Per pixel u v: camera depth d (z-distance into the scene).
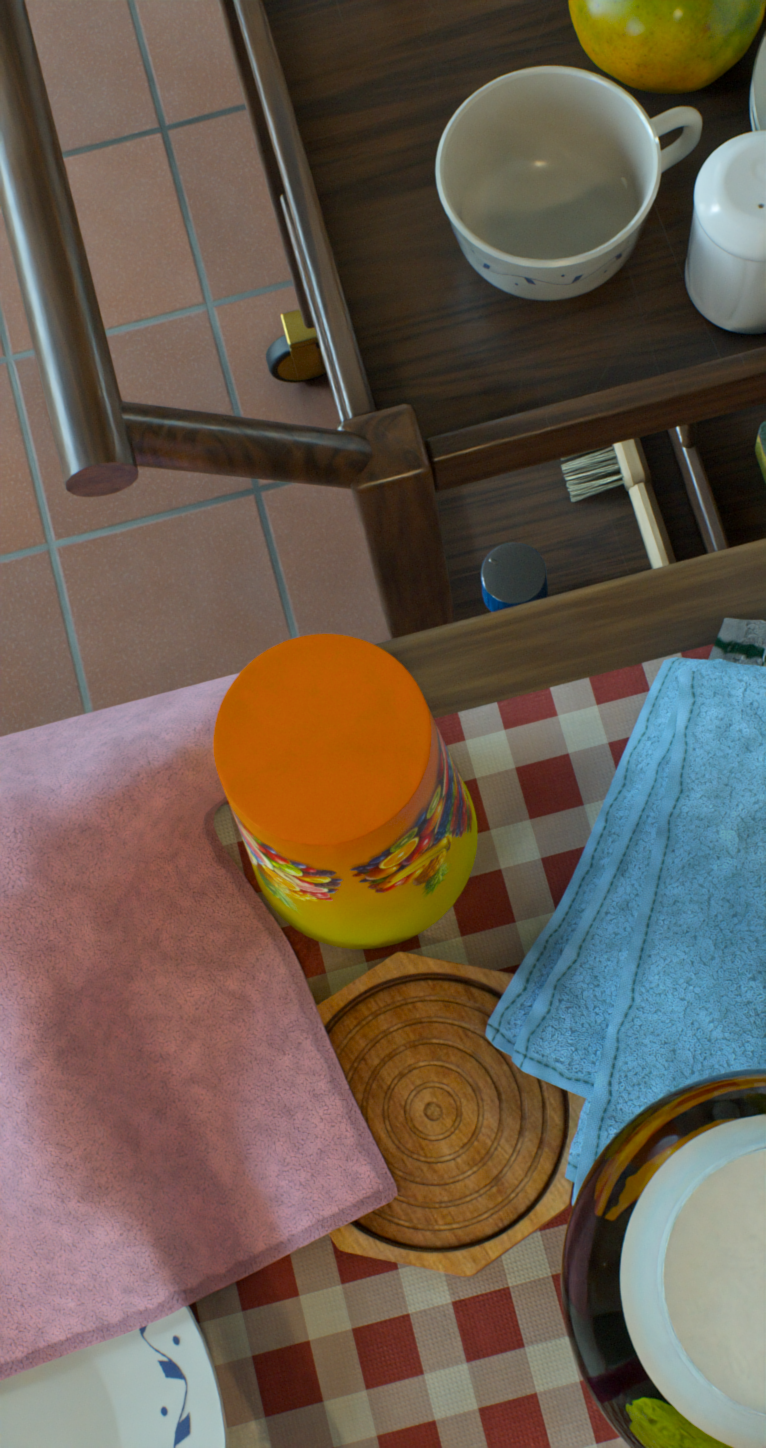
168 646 1.539
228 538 1.558
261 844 0.608
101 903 0.662
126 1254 0.658
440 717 0.722
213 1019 0.690
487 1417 0.658
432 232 0.852
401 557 0.850
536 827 0.708
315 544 1.551
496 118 0.817
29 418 1.599
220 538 1.559
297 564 1.548
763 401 0.817
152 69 1.673
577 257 0.779
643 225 0.796
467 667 0.727
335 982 0.699
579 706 0.719
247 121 1.654
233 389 1.591
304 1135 0.668
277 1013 0.685
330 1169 0.666
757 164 0.768
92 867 0.660
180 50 1.676
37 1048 0.653
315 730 0.592
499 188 0.842
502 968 0.696
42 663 1.543
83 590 1.556
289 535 1.555
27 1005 0.650
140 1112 0.677
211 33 1.678
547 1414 0.657
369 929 0.678
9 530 1.575
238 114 1.656
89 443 0.693
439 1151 0.672
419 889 0.659
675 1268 0.485
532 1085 0.675
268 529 1.557
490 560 1.207
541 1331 0.663
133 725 0.700
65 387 0.700
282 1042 0.680
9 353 1.615
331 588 1.540
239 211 1.632
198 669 1.532
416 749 0.588
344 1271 0.674
